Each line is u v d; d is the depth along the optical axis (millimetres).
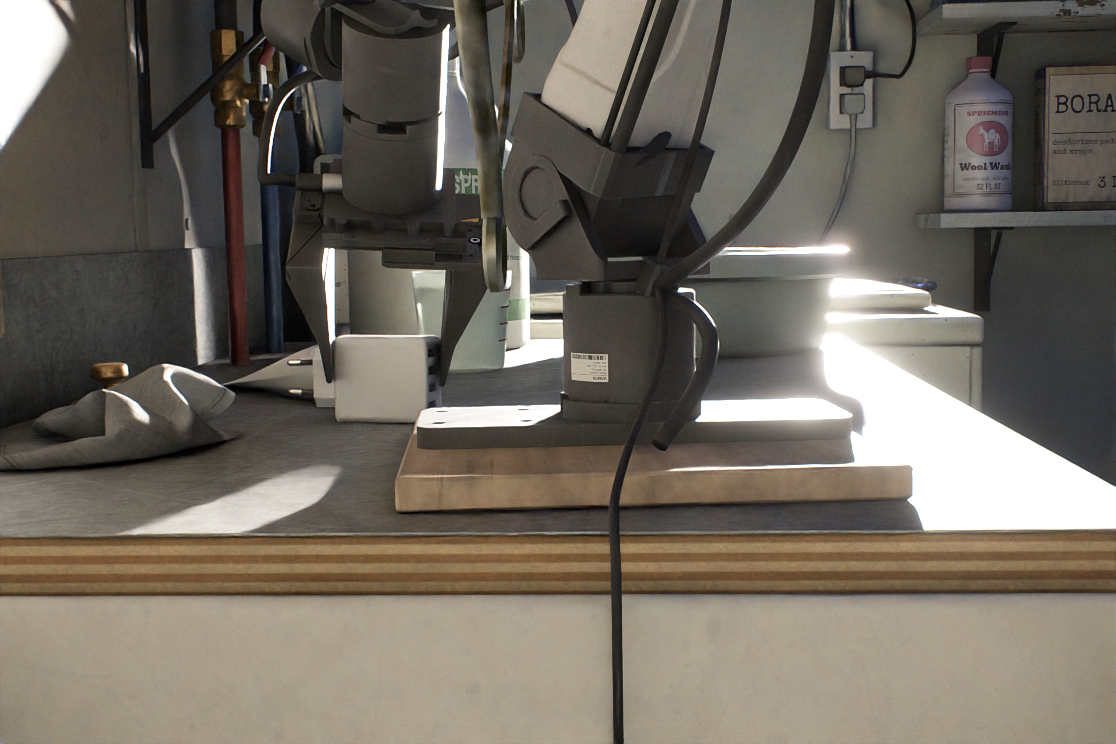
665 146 639
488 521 551
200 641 517
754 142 2107
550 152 642
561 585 535
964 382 1437
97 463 693
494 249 478
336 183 808
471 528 539
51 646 521
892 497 577
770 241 2121
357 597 518
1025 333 2113
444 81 777
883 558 527
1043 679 501
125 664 519
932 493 592
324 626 515
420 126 773
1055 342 2112
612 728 510
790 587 530
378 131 770
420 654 513
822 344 1258
